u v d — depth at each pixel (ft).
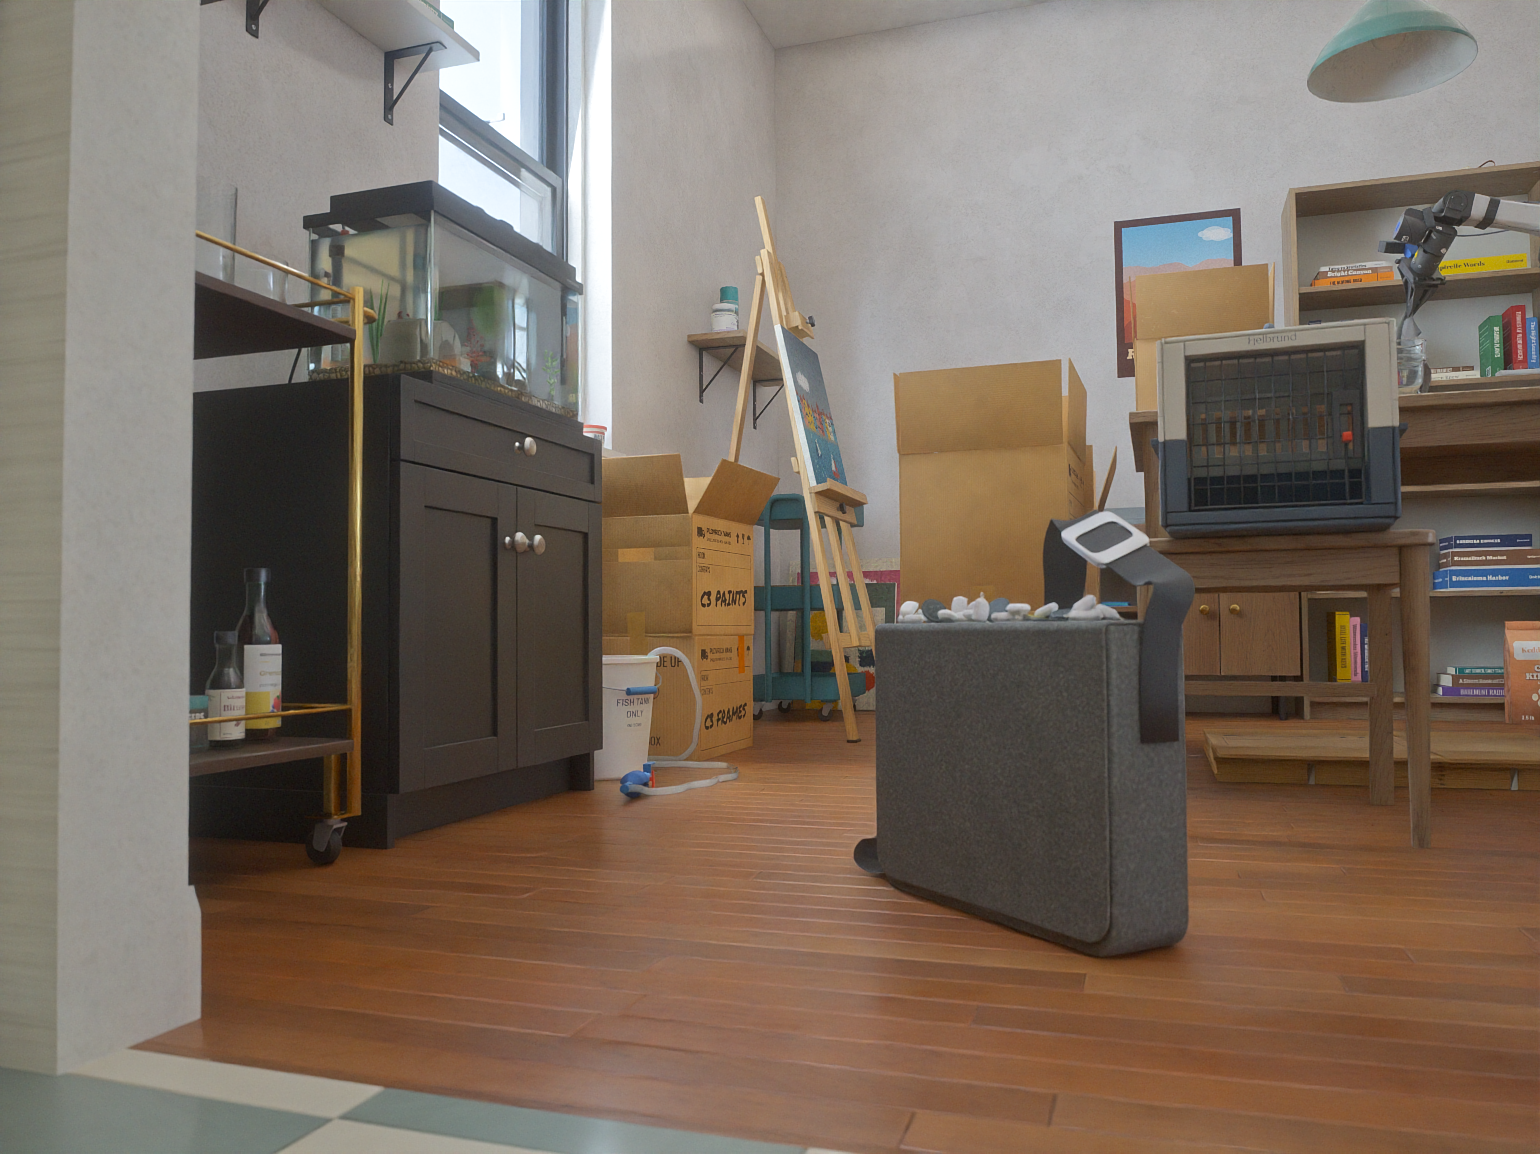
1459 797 6.874
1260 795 7.061
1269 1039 2.900
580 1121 2.458
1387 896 4.411
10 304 2.843
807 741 10.723
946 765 4.292
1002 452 7.648
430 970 3.563
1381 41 8.832
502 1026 3.053
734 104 14.319
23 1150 2.316
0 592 2.819
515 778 6.942
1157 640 3.676
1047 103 14.727
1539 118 12.958
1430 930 3.914
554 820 6.374
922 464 7.834
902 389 7.871
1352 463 6.538
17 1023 2.756
